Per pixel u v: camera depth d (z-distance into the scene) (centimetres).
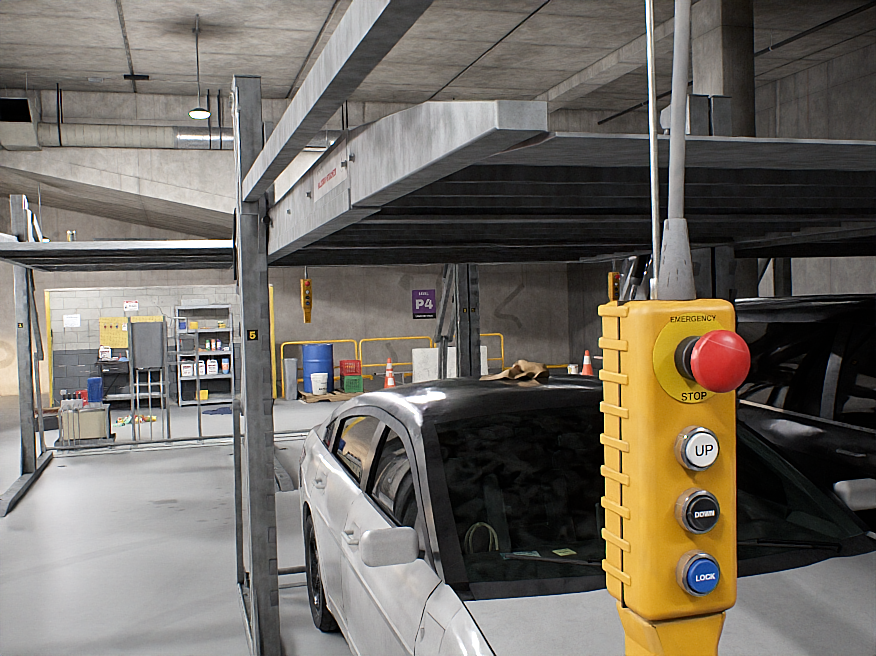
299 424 1295.4
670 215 58.6
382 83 1391.3
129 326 1132.4
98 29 1082.8
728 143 128.5
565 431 429.6
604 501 62.1
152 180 1420.0
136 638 473.6
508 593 259.3
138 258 844.3
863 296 454.0
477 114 125.2
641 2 1041.8
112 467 988.4
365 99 1498.6
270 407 407.8
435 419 343.1
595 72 1304.7
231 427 1285.0
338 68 157.0
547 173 188.2
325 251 437.6
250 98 404.0
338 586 397.0
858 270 1291.6
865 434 427.8
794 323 485.9
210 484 877.8
